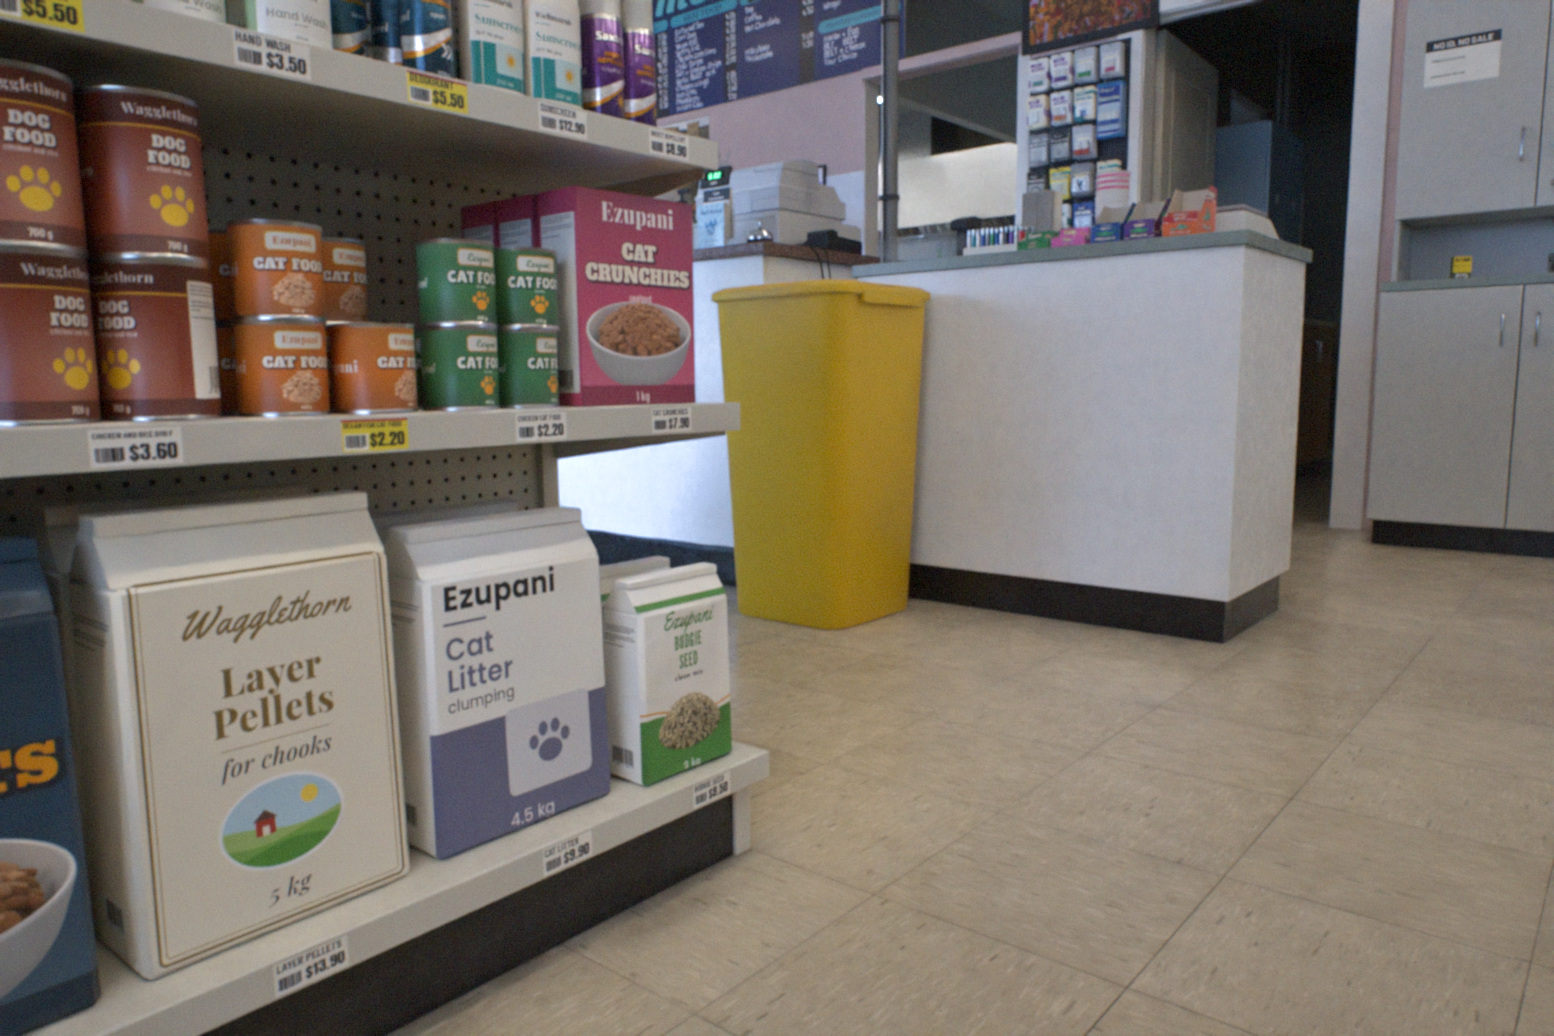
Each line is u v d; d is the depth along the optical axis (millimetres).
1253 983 1042
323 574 901
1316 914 1173
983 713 1886
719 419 1253
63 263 761
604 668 1216
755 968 1078
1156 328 2365
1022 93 4741
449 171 1291
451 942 1017
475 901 987
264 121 1036
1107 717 1857
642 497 3292
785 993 1033
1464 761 1629
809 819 1440
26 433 722
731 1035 968
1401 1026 971
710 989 1041
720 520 3086
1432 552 3520
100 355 821
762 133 5734
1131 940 1123
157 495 946
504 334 1086
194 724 827
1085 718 1853
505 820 1066
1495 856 1309
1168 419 2369
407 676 1017
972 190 9290
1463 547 3544
